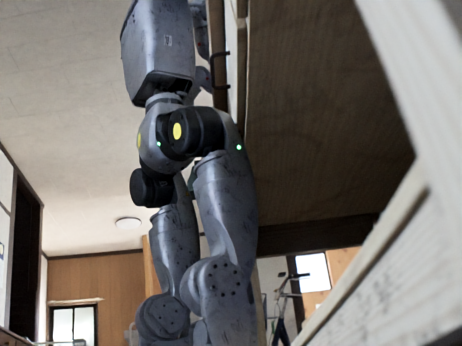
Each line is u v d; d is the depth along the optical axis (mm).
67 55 4033
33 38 3863
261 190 1207
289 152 1052
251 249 830
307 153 1054
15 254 6042
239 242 828
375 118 932
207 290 772
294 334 4861
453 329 211
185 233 1076
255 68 821
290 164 1096
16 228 6203
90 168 5613
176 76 1094
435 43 185
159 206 1145
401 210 260
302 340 591
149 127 1045
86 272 7777
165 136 1007
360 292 363
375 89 853
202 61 4063
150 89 1164
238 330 750
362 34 734
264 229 1680
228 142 915
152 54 1093
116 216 6708
